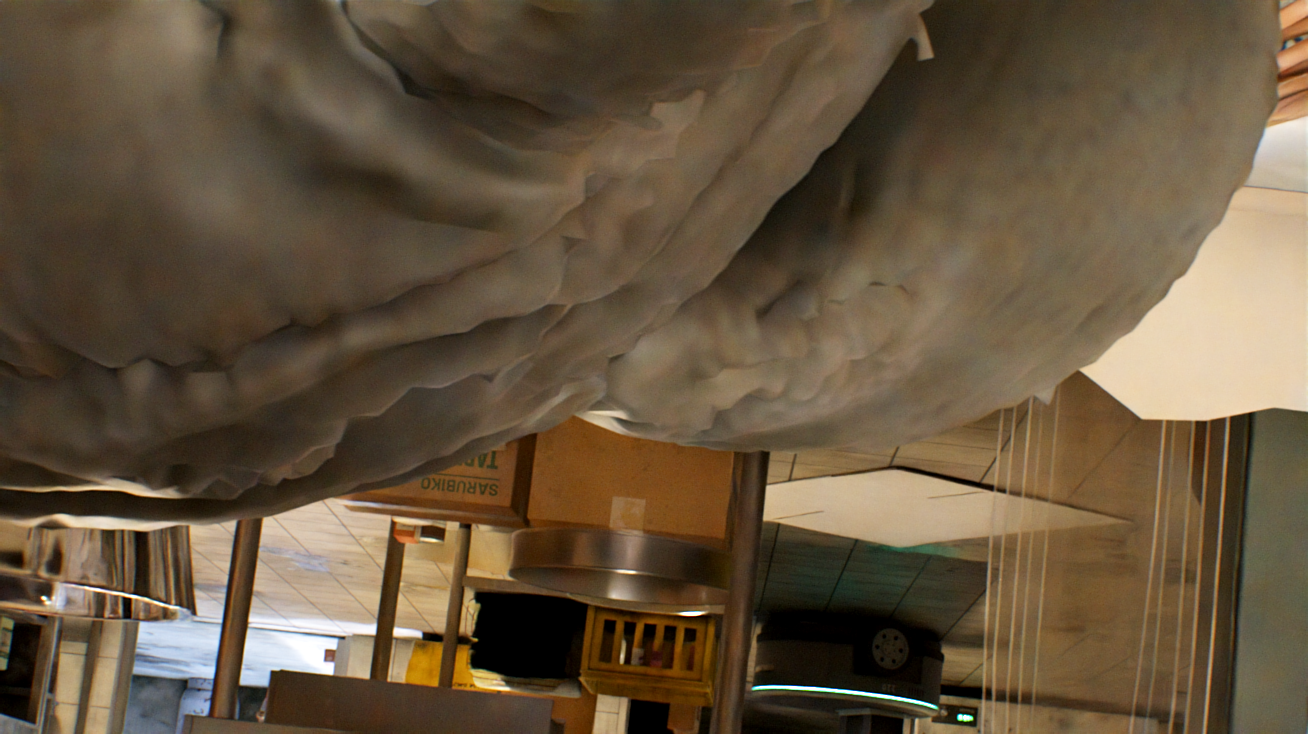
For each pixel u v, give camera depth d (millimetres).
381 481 220
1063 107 248
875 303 239
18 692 9889
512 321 197
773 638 8332
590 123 172
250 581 3772
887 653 8232
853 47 211
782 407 240
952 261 241
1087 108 250
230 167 177
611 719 10614
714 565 3946
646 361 229
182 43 174
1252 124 263
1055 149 248
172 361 183
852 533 6530
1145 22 255
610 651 7349
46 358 184
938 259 241
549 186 184
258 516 215
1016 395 262
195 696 14017
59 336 182
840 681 8179
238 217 178
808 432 251
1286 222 640
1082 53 250
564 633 7156
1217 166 261
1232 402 651
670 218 200
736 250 225
